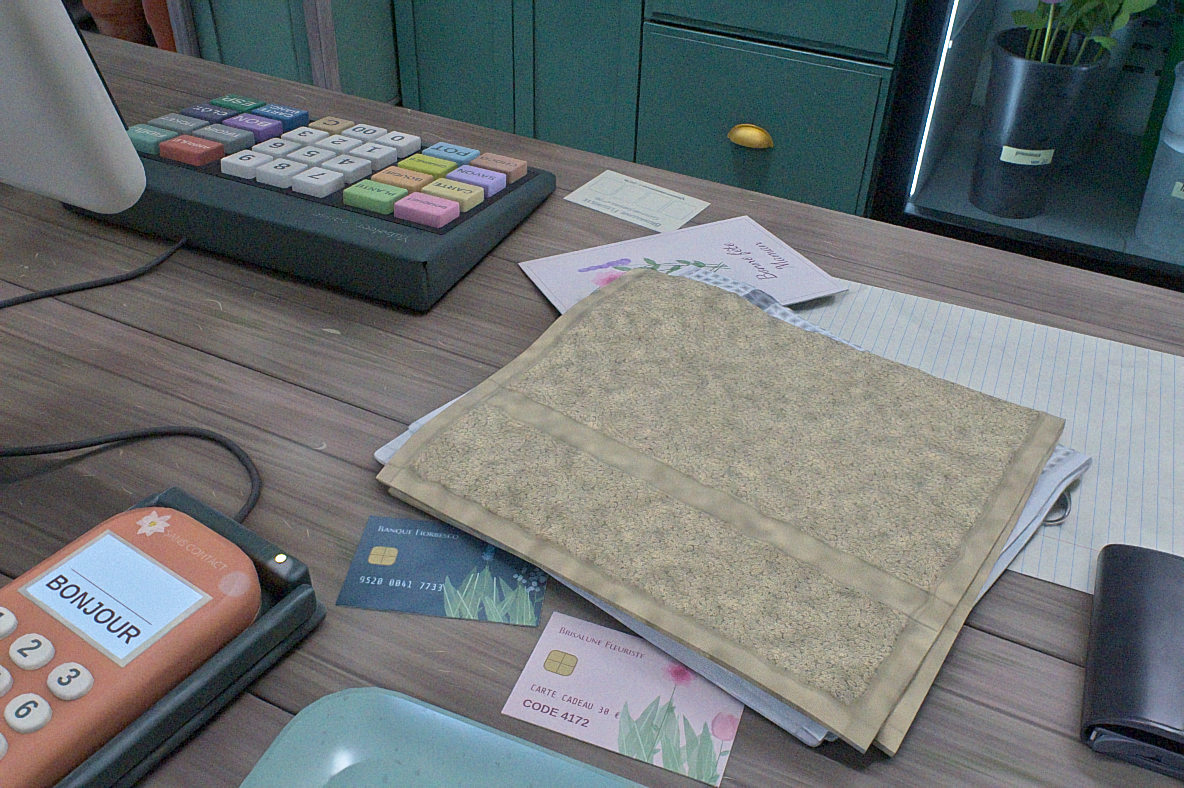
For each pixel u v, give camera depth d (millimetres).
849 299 654
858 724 398
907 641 428
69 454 530
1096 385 591
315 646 441
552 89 2514
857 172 2276
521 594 464
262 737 407
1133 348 620
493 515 483
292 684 426
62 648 390
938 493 494
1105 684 414
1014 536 484
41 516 496
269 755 385
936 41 1679
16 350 597
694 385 555
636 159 2506
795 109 2262
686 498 489
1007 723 419
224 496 509
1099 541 497
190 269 667
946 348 616
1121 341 627
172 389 572
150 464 526
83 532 489
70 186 384
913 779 399
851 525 478
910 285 670
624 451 514
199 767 397
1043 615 462
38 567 421
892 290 665
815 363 572
